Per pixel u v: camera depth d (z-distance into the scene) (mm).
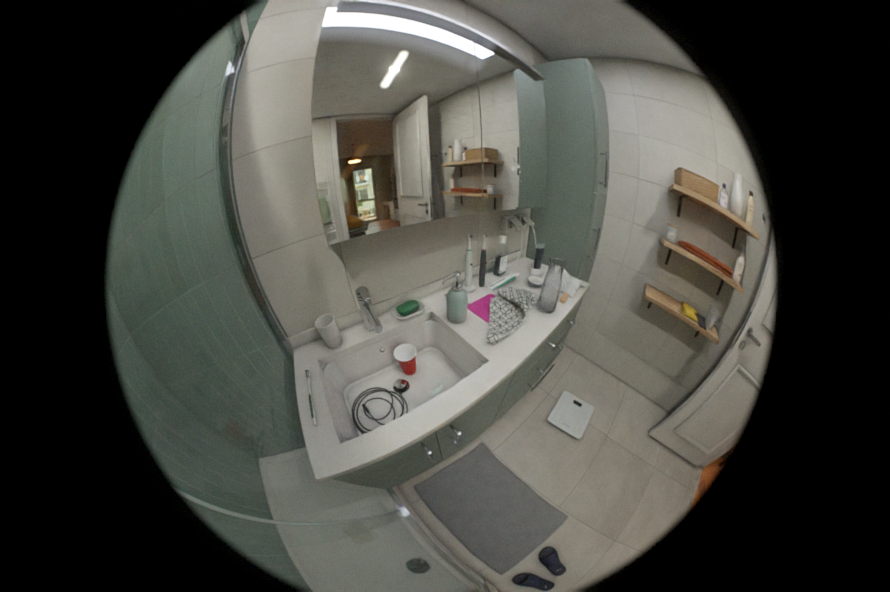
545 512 415
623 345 1022
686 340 519
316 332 581
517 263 1078
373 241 608
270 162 314
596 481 463
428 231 718
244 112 178
